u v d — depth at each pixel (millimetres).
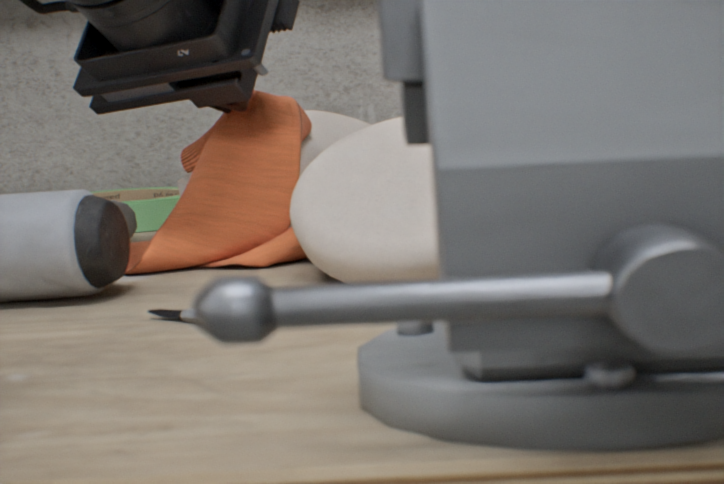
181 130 1057
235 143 764
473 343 313
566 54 311
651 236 290
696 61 310
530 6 313
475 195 306
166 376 491
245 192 751
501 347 313
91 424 431
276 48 1045
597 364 386
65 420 438
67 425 431
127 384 482
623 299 277
